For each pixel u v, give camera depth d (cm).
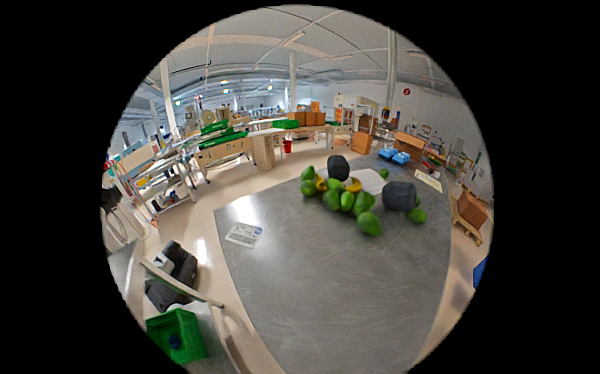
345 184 55.6
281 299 22.6
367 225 31.8
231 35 235.7
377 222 31.4
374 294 21.7
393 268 25.6
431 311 14.4
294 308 21.2
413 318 15.0
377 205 44.4
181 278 72.0
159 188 133.4
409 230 34.2
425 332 11.3
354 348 13.8
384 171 56.7
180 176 151.6
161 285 61.8
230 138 207.3
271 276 26.5
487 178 122.7
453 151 298.8
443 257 23.9
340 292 23.2
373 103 330.9
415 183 59.3
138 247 23.4
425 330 11.7
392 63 220.4
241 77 798.4
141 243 25.8
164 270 62.5
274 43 385.3
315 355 13.7
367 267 27.0
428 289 18.8
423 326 12.6
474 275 51.3
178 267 78.7
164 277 33.4
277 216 41.2
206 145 185.8
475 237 89.3
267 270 27.6
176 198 163.3
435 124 619.9
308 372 11.1
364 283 24.1
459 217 114.9
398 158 76.8
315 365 12.2
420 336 11.2
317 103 991.8
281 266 28.5
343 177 53.2
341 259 29.4
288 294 23.5
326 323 18.5
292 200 47.3
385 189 39.7
